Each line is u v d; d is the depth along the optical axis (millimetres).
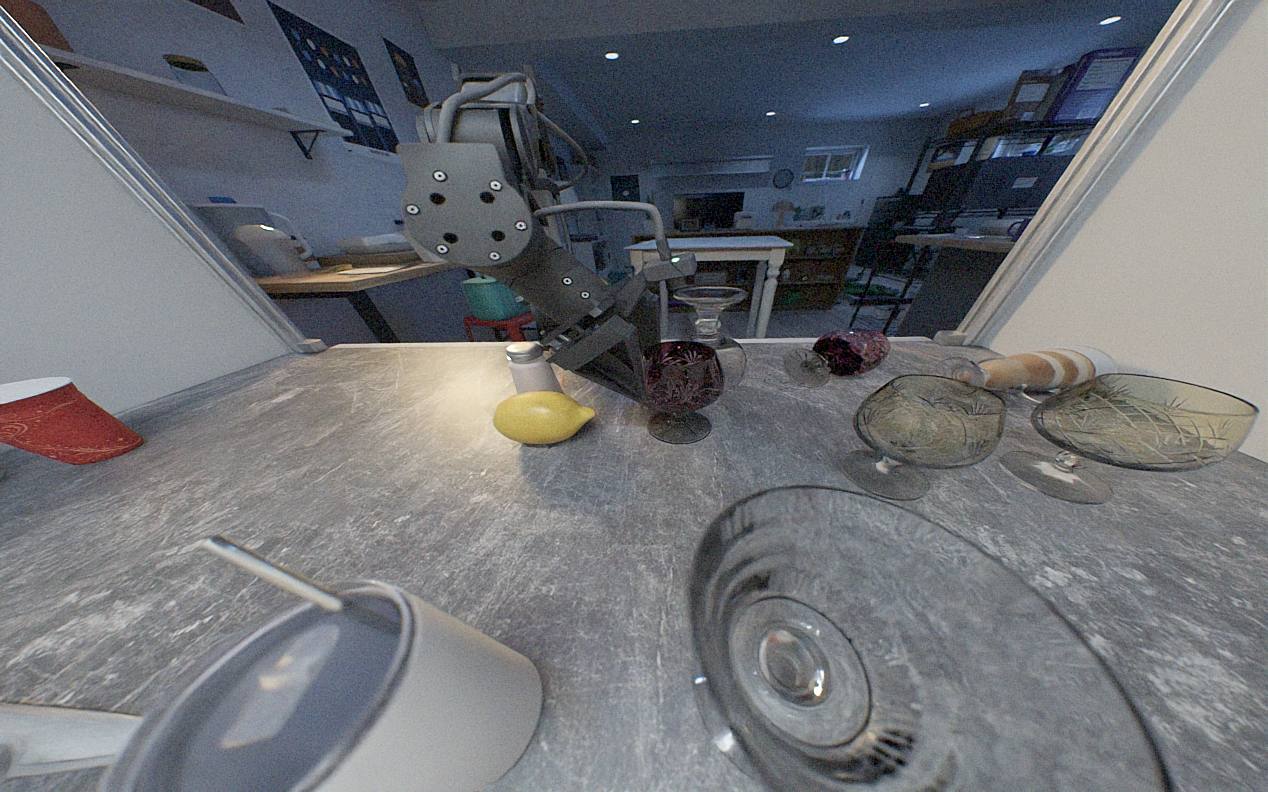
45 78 374
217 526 260
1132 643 171
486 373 514
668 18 1794
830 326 2651
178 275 493
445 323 1988
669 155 4815
